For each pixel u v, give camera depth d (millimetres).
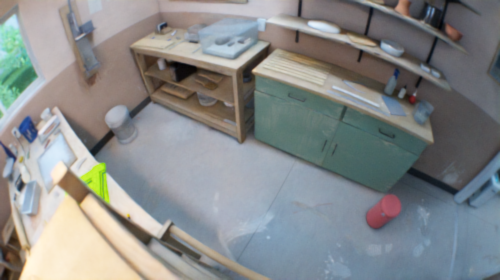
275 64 1533
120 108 2083
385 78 1384
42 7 783
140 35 2027
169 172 1909
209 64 1525
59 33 1104
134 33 1937
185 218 1608
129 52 2001
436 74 929
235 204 1703
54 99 1327
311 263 1341
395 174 1392
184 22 2042
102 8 1407
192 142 2155
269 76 1436
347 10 1197
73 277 168
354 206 1637
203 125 2315
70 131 1120
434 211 1461
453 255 1063
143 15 1917
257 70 1481
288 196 1743
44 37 965
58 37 1113
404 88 1237
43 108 1226
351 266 1282
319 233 1504
